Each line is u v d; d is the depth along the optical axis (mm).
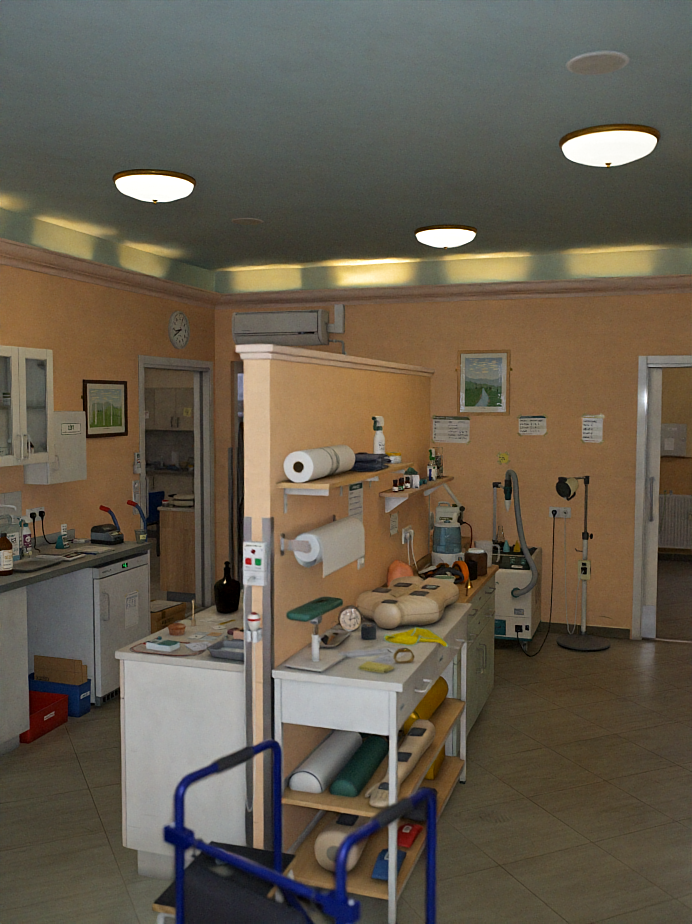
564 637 6704
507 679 5809
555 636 6874
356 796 3180
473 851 3588
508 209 5200
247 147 3937
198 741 3281
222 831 3272
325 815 3643
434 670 3541
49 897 3251
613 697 5458
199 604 7841
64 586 5265
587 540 6586
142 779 3370
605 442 6763
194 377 7715
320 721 3101
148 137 3790
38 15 2591
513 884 3343
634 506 6724
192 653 3347
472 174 4399
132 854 3560
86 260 5756
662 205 5088
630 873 3423
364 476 3465
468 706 4569
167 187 4388
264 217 5437
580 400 6803
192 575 7970
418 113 3468
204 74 3058
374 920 3110
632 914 3149
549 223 5607
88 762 4465
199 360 7489
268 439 3090
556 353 6838
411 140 3827
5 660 4454
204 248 6545
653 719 5082
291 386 3264
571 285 6656
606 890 3303
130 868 3454
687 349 6534
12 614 4495
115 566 5341
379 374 4322
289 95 3266
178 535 7990
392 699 3006
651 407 6687
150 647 3400
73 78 3097
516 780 4261
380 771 3395
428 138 3798
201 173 4388
